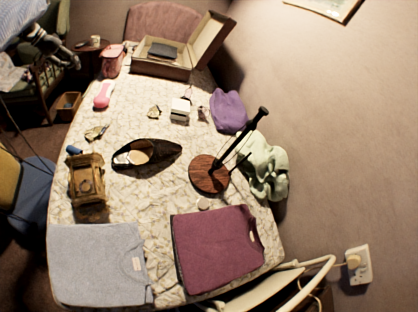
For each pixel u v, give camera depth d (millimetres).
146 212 414
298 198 539
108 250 272
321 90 442
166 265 348
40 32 145
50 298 271
